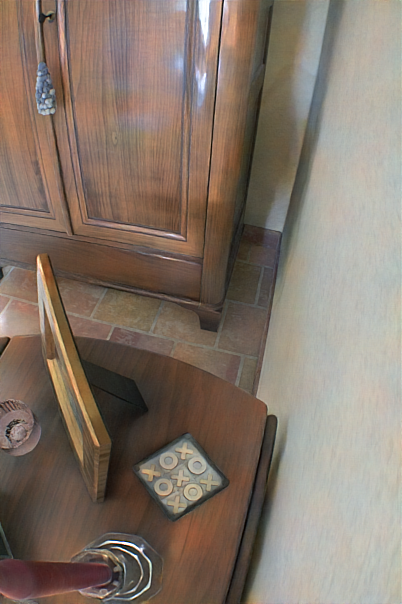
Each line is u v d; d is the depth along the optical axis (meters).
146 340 1.427
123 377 0.488
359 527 0.177
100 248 1.274
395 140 0.264
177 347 1.414
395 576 0.116
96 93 0.841
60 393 0.448
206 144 0.890
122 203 1.115
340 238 0.442
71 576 0.151
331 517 0.228
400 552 0.123
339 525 0.208
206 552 0.368
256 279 1.673
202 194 1.012
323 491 0.267
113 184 1.066
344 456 0.248
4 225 1.300
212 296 1.324
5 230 1.320
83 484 0.413
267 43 1.004
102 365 0.532
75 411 0.392
